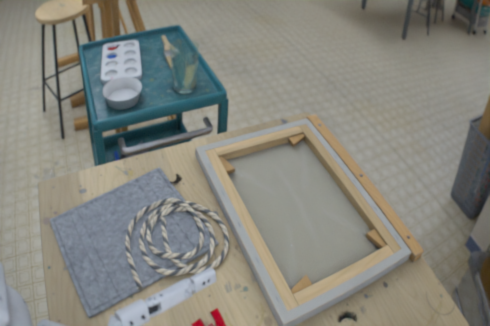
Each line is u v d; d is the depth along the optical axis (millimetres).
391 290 629
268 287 618
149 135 1560
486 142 1581
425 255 1636
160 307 380
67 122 2289
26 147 2116
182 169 842
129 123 993
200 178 825
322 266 668
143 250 674
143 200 770
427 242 1690
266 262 654
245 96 2523
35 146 2124
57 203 759
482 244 1544
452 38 3628
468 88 2837
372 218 724
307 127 925
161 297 379
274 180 821
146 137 1555
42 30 2049
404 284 636
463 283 1222
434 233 1729
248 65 2815
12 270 1531
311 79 2716
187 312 607
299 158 873
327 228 730
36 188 1890
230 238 716
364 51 3114
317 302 597
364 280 623
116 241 696
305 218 748
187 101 1031
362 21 3611
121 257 672
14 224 1714
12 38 3186
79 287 622
